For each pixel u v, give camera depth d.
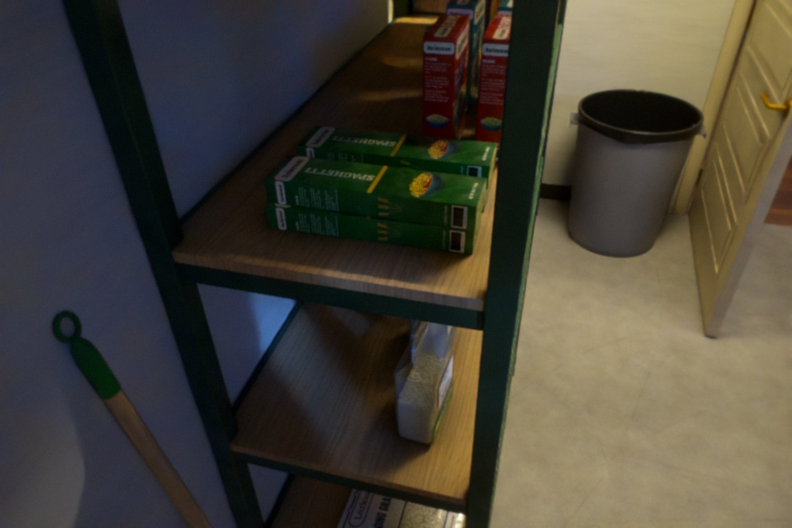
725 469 1.946
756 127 2.238
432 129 0.872
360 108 1.080
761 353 2.372
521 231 0.561
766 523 1.792
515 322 0.630
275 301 1.126
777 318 2.539
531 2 0.444
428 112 0.858
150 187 0.660
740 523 1.794
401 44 1.407
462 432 0.946
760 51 2.352
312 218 0.725
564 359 2.367
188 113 0.774
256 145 0.966
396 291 0.654
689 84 2.853
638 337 2.461
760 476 1.922
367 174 0.723
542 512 1.836
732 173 2.461
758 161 2.139
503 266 0.590
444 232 0.687
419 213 0.682
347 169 0.735
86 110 0.604
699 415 2.127
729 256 2.292
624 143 2.547
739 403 2.168
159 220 0.685
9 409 0.563
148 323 0.754
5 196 0.527
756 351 2.381
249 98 0.923
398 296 0.657
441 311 0.658
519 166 0.523
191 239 0.735
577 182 2.870
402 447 0.925
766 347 2.398
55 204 0.582
